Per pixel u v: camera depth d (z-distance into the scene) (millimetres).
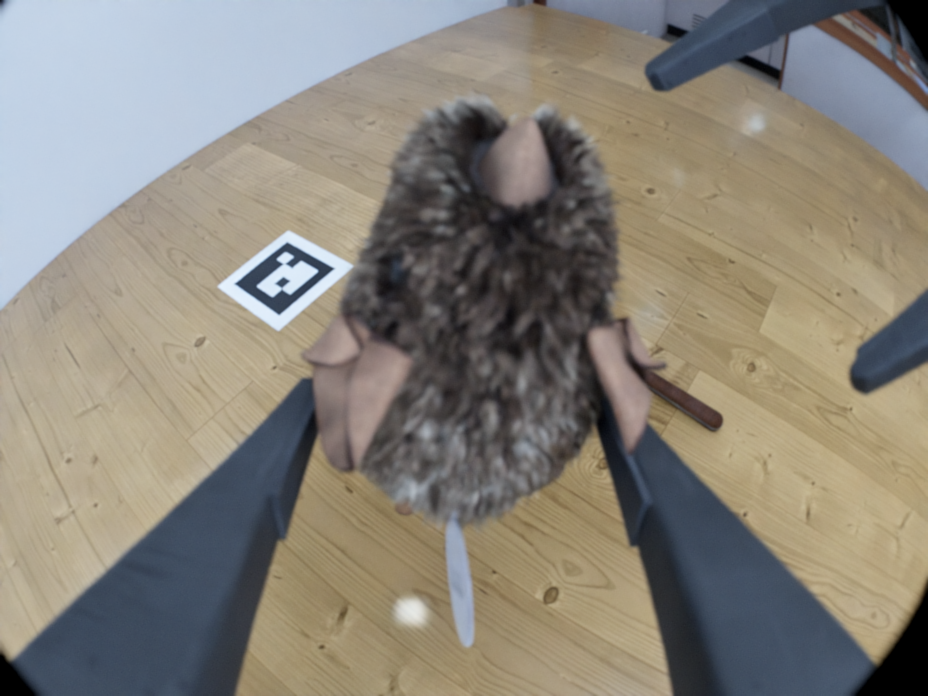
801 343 432
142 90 564
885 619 235
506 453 83
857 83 1263
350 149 650
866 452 350
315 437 101
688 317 458
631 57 840
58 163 511
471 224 70
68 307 504
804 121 727
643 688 266
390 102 728
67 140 507
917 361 50
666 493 76
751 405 396
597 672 278
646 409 75
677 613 58
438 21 918
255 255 533
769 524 328
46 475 370
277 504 76
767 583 55
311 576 330
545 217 69
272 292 498
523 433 80
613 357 73
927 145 1111
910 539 279
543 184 73
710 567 60
